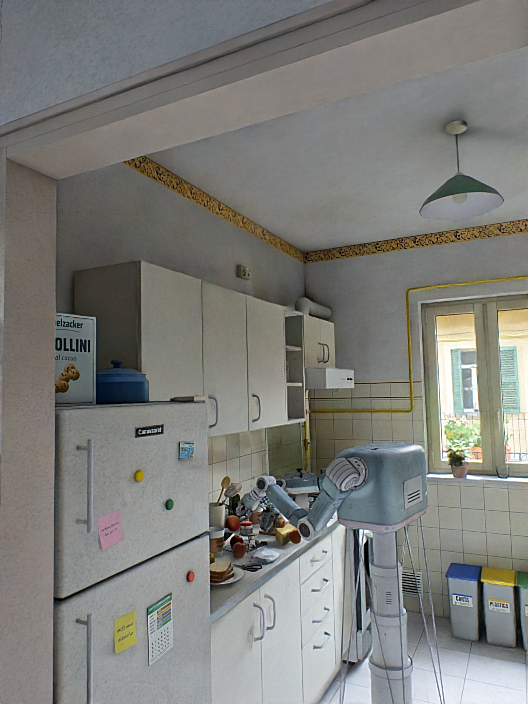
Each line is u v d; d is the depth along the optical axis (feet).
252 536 7.423
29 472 3.453
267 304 9.163
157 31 2.951
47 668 3.493
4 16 3.587
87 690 3.635
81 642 3.766
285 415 9.590
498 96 6.637
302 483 8.164
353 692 8.975
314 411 13.392
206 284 7.387
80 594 3.816
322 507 6.459
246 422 8.224
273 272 12.121
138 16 3.024
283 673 7.069
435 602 11.914
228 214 10.339
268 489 7.274
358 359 13.098
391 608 6.633
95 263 6.976
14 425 3.371
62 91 3.278
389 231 12.269
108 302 6.303
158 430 4.684
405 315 12.632
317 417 13.477
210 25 2.785
